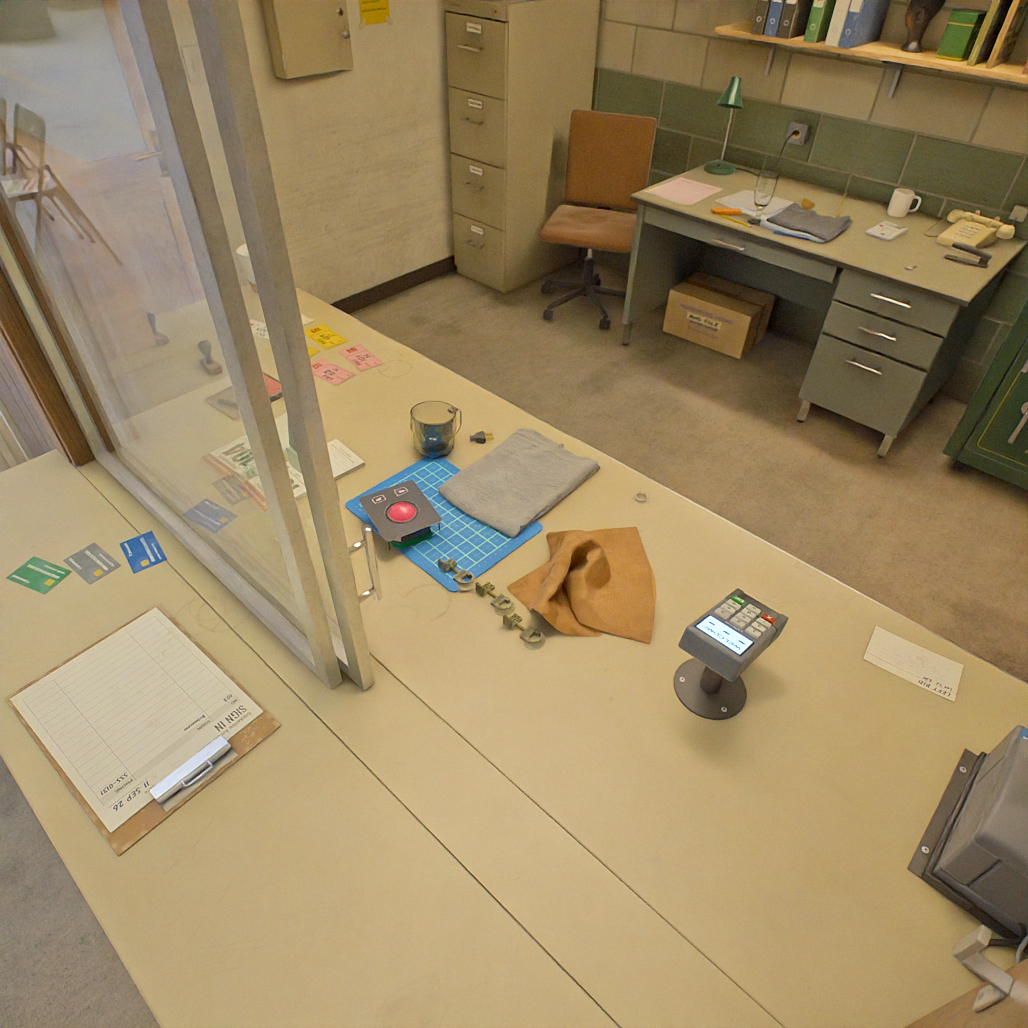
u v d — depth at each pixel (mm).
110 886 796
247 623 1073
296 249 3323
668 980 741
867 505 2693
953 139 2763
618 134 3443
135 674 996
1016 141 2633
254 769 902
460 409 1503
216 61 472
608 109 3698
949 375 3107
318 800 874
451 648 1047
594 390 3239
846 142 3020
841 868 828
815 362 2849
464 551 1190
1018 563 2483
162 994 722
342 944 759
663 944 766
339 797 877
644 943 766
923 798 893
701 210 2895
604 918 783
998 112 2628
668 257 3428
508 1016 715
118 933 762
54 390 1237
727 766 919
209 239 555
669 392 3241
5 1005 1470
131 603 1096
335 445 1385
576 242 3399
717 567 1180
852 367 2755
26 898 1621
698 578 1161
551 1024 711
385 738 938
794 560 1196
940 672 1034
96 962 1531
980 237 2618
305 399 657
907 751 940
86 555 1167
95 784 878
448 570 1154
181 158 512
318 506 752
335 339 1708
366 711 967
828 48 2664
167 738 925
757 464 2863
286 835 842
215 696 973
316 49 2857
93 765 896
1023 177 2671
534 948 760
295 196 3191
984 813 758
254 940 760
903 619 1107
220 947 754
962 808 864
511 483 1311
